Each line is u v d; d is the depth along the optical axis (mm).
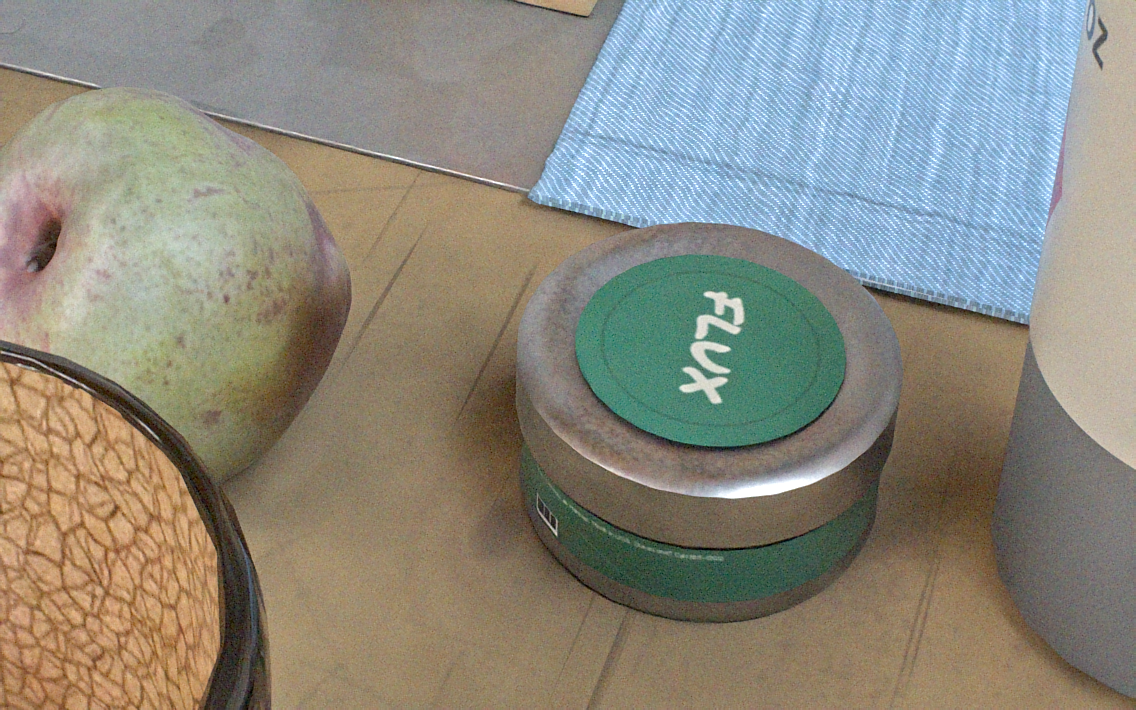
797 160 481
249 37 517
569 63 513
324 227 394
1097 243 331
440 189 476
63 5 526
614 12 530
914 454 417
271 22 522
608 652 377
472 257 458
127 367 352
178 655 282
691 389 380
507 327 441
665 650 377
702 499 362
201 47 513
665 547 372
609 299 398
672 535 368
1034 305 363
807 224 464
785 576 379
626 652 377
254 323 362
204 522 258
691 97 499
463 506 402
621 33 518
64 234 356
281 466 409
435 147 485
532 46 518
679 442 371
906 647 379
